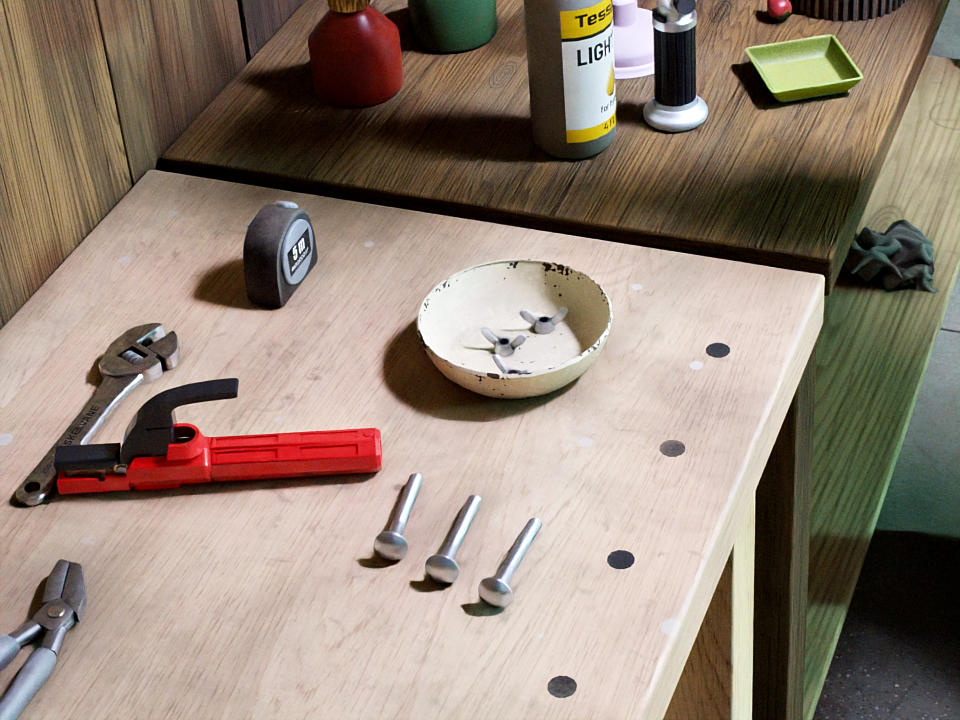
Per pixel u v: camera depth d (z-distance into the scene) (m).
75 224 1.692
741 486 1.391
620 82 1.843
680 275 1.587
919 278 2.668
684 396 1.462
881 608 2.480
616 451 1.419
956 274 2.717
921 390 2.818
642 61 1.850
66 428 1.493
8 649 1.289
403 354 1.532
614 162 1.732
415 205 1.722
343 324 1.571
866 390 2.515
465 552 1.347
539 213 1.677
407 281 1.611
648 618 1.282
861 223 2.817
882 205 2.849
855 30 1.886
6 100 1.566
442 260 1.632
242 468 1.406
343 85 1.828
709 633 1.707
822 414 2.484
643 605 1.292
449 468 1.419
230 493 1.417
